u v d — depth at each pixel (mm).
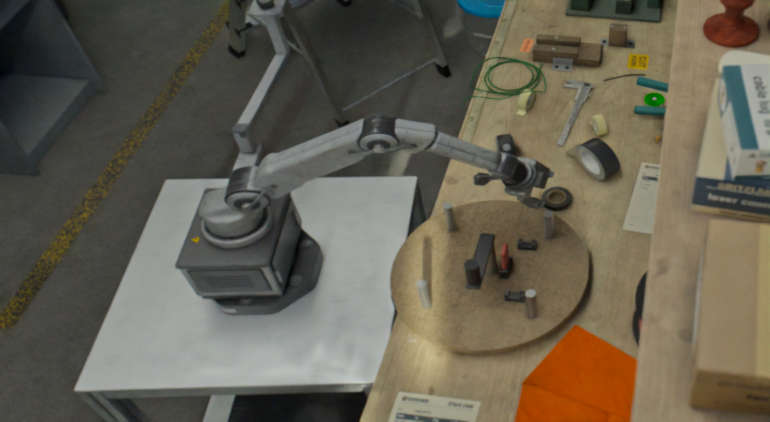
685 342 944
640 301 1764
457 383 1747
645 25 2576
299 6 3565
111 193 3072
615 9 2581
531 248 1926
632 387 1754
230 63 3573
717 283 893
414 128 1664
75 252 2891
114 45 3623
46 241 2917
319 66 3134
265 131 3312
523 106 2277
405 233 2072
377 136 1626
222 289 1832
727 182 1019
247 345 1848
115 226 2972
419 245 1932
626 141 2239
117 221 2987
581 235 2020
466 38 3743
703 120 1187
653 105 2324
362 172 3186
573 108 2311
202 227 1798
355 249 2034
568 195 2082
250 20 3475
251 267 1770
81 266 2853
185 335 1859
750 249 925
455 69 3601
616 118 2296
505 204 2024
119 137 3261
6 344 2646
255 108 1968
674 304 978
